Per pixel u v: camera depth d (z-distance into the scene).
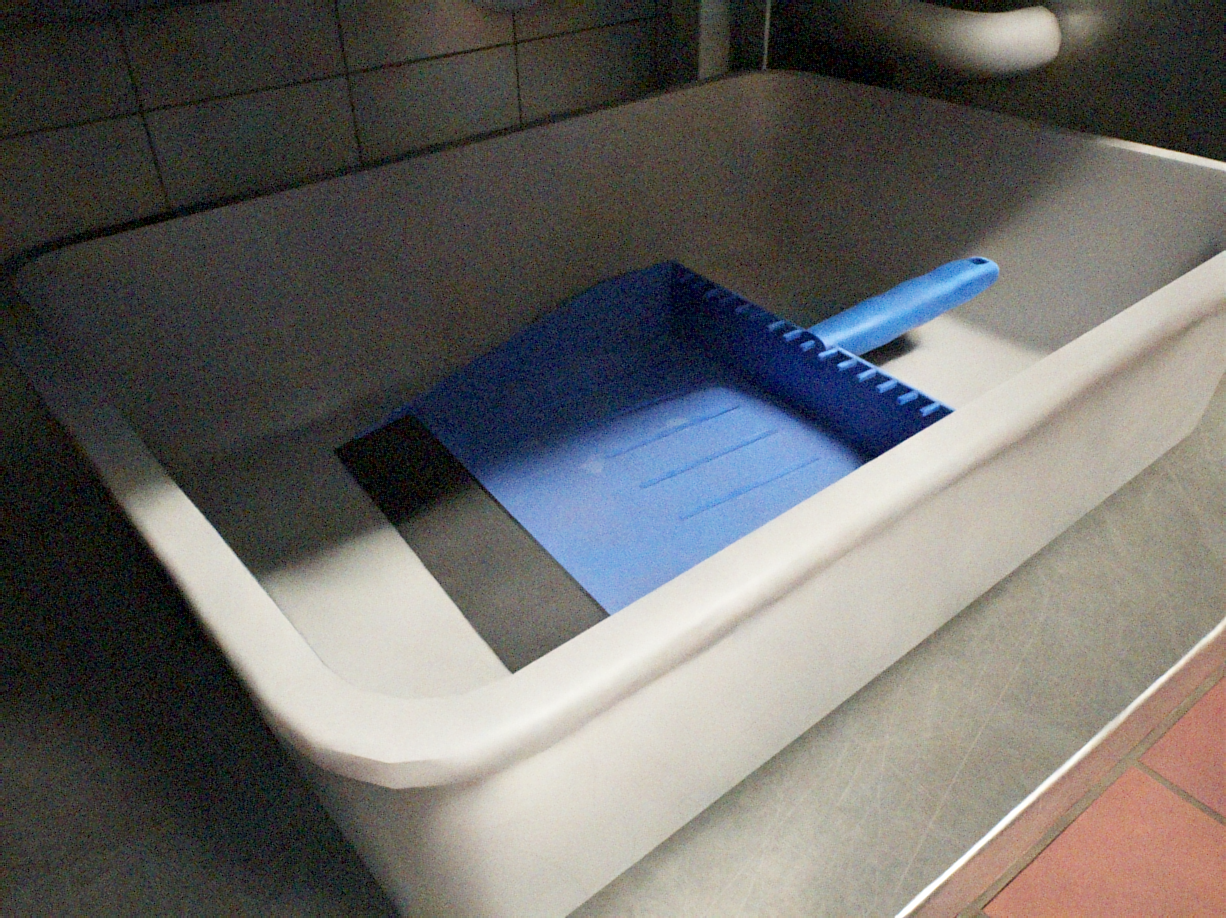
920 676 0.371
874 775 0.335
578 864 0.276
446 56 0.782
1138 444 0.435
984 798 0.326
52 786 0.340
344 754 0.201
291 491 0.475
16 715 0.367
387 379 0.552
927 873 0.304
